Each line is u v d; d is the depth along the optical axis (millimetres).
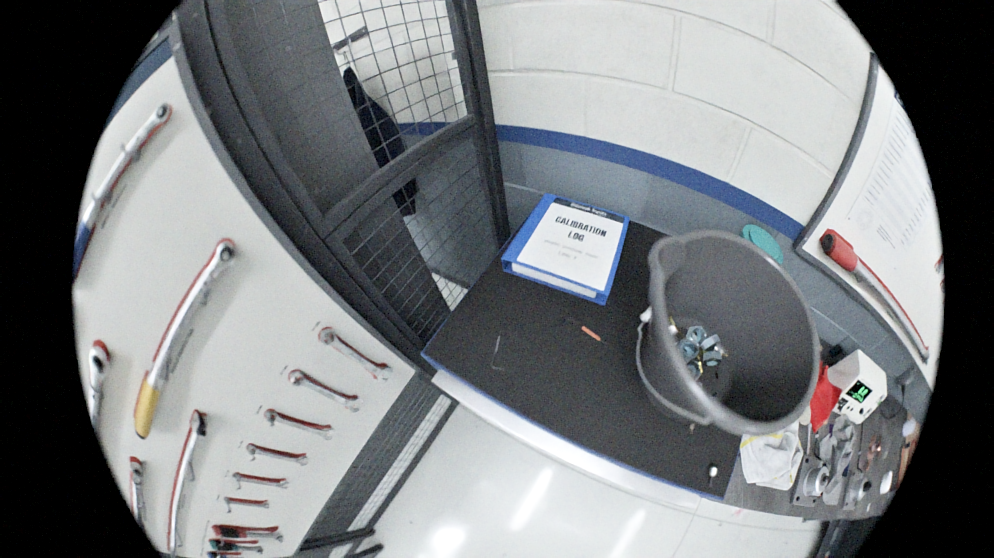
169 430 125
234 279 258
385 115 870
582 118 576
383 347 647
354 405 604
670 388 317
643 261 638
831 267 335
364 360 572
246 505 262
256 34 152
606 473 403
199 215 174
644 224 726
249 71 196
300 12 194
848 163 162
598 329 546
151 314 117
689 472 343
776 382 271
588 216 690
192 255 179
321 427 507
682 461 359
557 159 720
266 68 225
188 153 122
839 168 198
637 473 378
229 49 97
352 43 614
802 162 281
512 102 633
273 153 269
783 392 237
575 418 446
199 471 169
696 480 329
